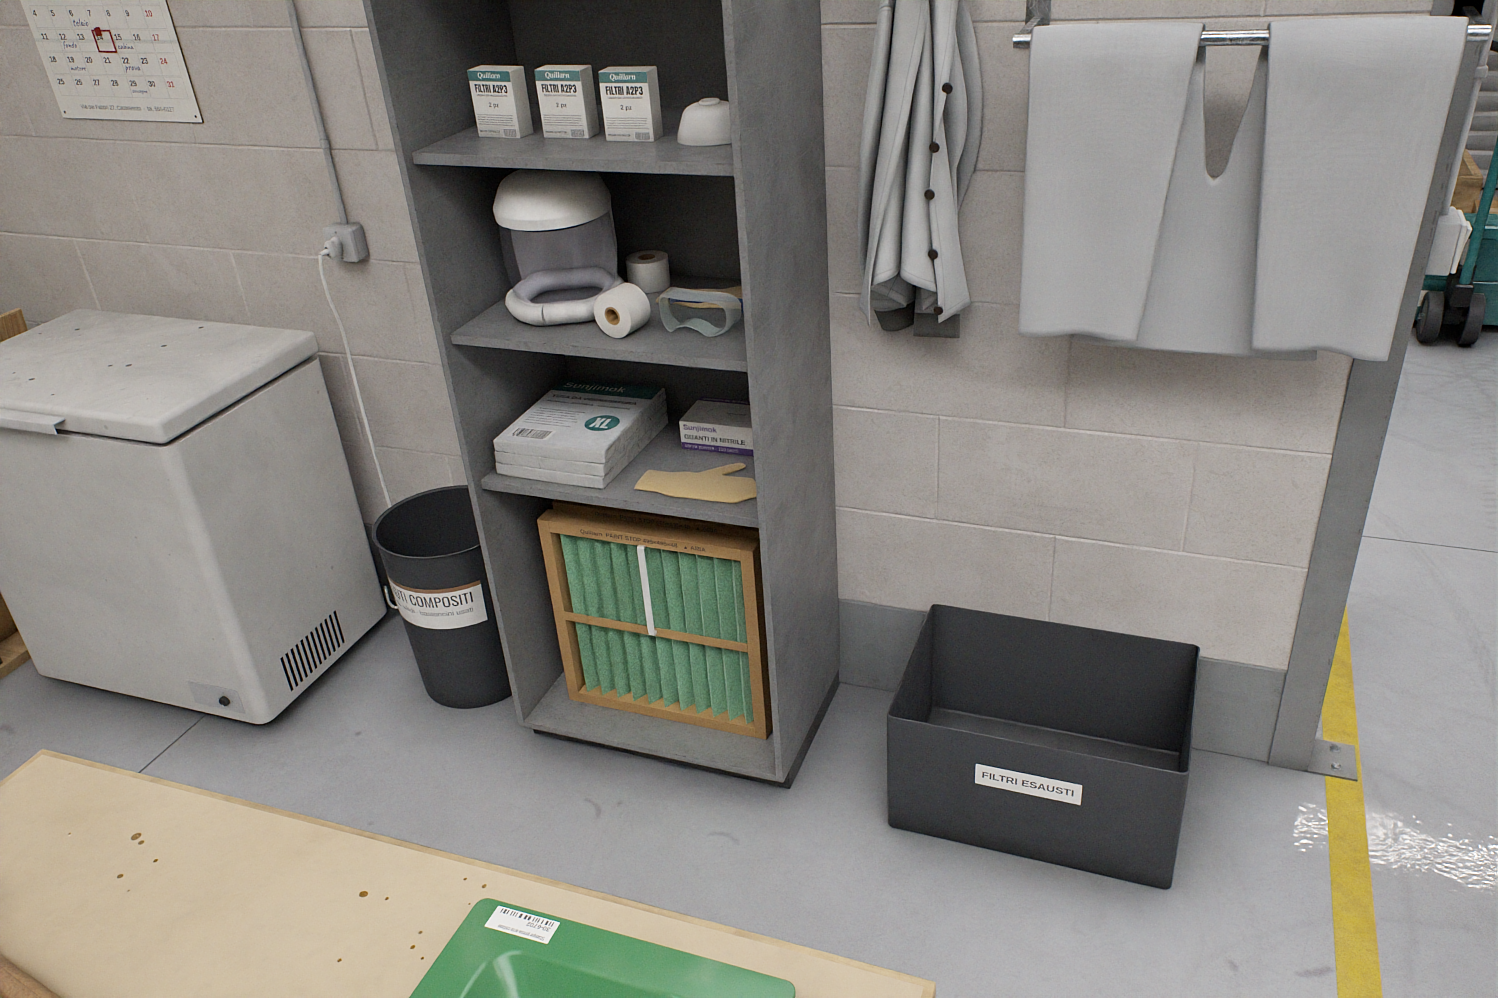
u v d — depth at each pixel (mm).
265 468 2707
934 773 2345
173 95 2706
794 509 2339
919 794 2388
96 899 1301
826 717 2778
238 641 2707
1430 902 2229
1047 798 2274
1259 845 2368
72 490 2623
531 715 2736
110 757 2827
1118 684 2561
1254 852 2353
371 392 2955
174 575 2648
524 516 2604
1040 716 2679
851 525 2638
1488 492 3445
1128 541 2415
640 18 2224
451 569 2663
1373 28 1674
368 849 1335
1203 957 2152
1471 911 2207
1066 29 1816
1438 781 2488
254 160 2723
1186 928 2208
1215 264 1944
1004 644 2615
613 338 2186
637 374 2630
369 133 2575
